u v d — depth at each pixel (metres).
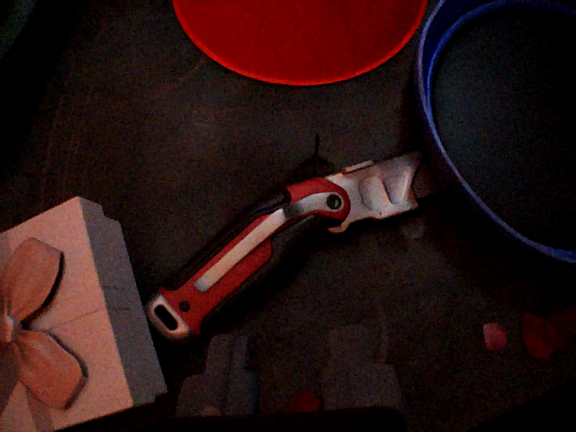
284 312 0.281
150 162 0.301
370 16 0.298
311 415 0.064
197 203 0.295
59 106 0.310
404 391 0.271
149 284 0.284
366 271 0.287
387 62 0.320
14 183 0.297
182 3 0.321
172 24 0.325
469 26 0.322
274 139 0.306
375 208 0.284
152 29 0.324
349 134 0.307
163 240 0.290
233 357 0.142
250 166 0.301
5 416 0.224
